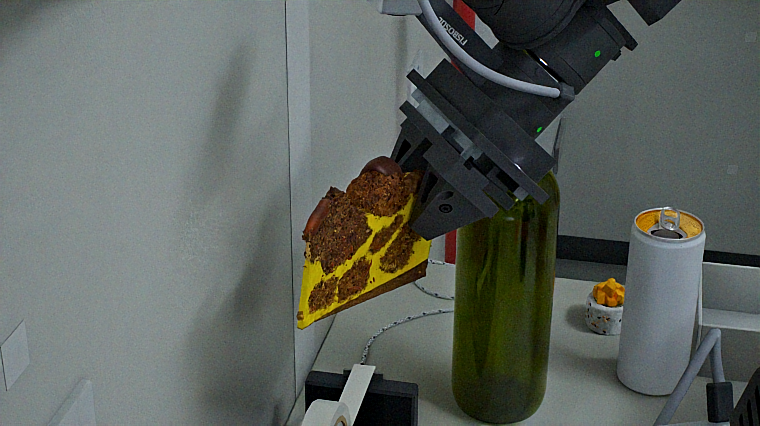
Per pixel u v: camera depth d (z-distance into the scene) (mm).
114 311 677
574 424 1053
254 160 897
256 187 908
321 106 1069
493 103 770
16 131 550
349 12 1133
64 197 603
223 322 865
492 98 790
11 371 567
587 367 1125
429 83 826
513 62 789
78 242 624
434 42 1598
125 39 655
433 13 716
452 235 1428
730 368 1105
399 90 1402
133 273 698
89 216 633
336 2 1083
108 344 673
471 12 1317
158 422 760
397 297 1227
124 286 687
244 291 905
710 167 2886
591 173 2951
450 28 772
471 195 769
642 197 2951
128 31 658
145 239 710
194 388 819
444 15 768
